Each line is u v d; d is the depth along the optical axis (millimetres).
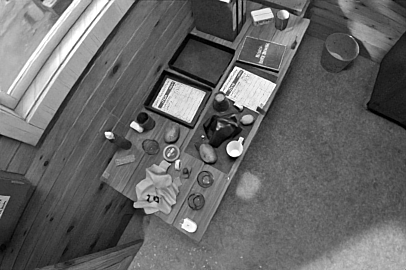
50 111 759
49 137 822
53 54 744
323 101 1923
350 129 1824
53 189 952
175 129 1172
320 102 1925
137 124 1235
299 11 1349
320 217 1688
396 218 1584
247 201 1805
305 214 1712
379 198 1647
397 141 1732
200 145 1201
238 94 1245
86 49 779
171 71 1352
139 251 1827
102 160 1197
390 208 1612
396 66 1459
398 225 1567
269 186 1810
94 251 1548
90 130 1016
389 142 1742
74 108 876
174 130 1170
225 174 1140
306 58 2056
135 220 1902
